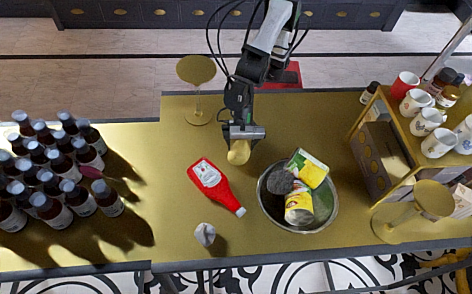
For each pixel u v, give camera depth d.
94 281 1.668
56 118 2.296
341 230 0.834
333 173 0.940
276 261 0.773
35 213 0.854
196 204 0.848
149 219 0.923
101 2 2.714
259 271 1.759
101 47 2.807
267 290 1.703
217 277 1.724
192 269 0.748
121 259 0.851
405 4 3.026
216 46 2.935
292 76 1.248
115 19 2.870
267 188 0.854
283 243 0.802
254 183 0.900
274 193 0.815
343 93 1.151
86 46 2.800
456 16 3.569
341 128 1.049
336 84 2.740
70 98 2.421
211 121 1.026
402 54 3.071
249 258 0.773
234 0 0.817
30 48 2.730
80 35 2.886
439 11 3.618
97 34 2.913
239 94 0.724
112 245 0.871
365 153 0.914
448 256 1.618
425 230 0.851
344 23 3.152
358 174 0.944
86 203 0.854
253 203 0.862
